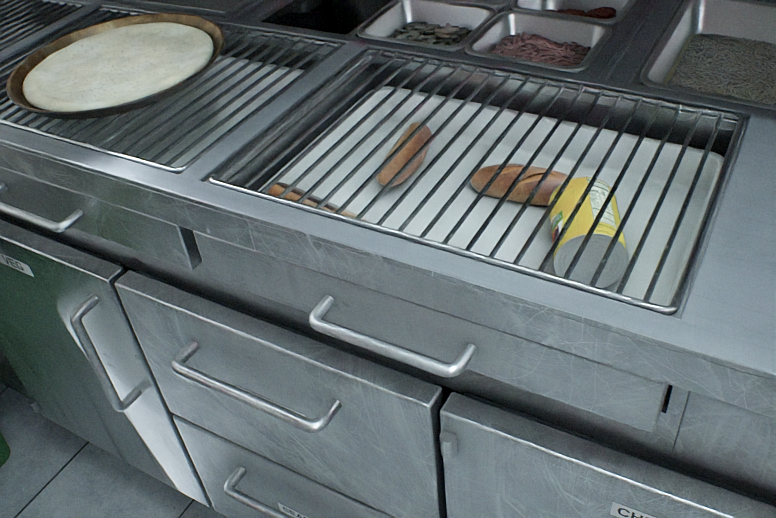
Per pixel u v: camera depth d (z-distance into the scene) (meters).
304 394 0.905
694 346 0.576
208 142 1.089
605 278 0.781
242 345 0.907
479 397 0.799
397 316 0.736
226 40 1.201
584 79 0.915
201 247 0.838
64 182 0.904
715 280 0.630
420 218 0.910
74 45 1.103
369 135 0.856
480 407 0.783
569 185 0.817
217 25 1.090
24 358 1.372
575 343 0.634
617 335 0.604
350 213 0.867
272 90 1.168
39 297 1.148
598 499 0.740
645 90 0.884
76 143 0.901
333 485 1.023
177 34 1.107
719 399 0.591
